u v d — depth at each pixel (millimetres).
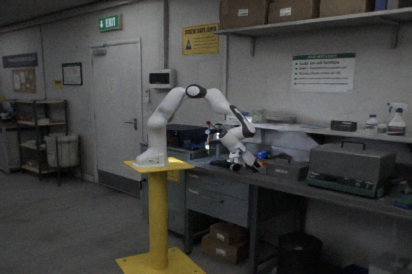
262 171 2314
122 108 4012
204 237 2687
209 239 2649
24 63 5538
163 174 2331
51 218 3401
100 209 3654
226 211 2336
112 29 3876
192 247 2822
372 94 2235
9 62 5917
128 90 3892
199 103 3220
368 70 2230
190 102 3293
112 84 4073
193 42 3159
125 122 3902
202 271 2441
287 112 2646
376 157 1739
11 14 4779
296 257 2159
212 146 2926
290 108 2625
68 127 4902
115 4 3749
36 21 4981
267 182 2080
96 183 4595
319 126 2367
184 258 2621
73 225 3238
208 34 3033
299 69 2531
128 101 3920
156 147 2282
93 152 4531
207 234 2729
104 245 2844
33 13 4698
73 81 4621
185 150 2750
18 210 3607
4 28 5747
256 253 2280
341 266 2521
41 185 4491
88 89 4424
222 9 2550
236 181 2244
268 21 2349
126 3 3650
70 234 3045
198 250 2772
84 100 4524
